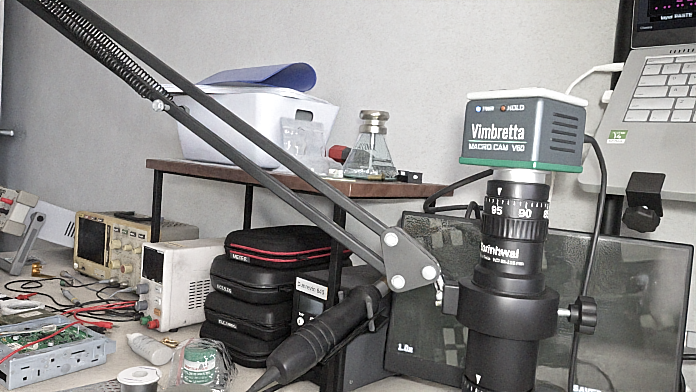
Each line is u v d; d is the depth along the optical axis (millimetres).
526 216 353
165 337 836
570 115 351
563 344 564
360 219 395
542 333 349
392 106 939
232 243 806
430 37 892
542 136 332
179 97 939
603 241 556
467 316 364
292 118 840
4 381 653
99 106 1563
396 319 644
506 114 347
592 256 435
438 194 577
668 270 530
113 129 1516
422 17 902
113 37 434
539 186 355
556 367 565
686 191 454
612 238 553
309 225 982
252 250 781
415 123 911
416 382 763
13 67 1940
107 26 434
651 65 577
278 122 821
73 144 1662
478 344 369
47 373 680
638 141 514
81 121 1630
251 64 1162
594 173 513
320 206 1043
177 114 424
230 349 778
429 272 379
